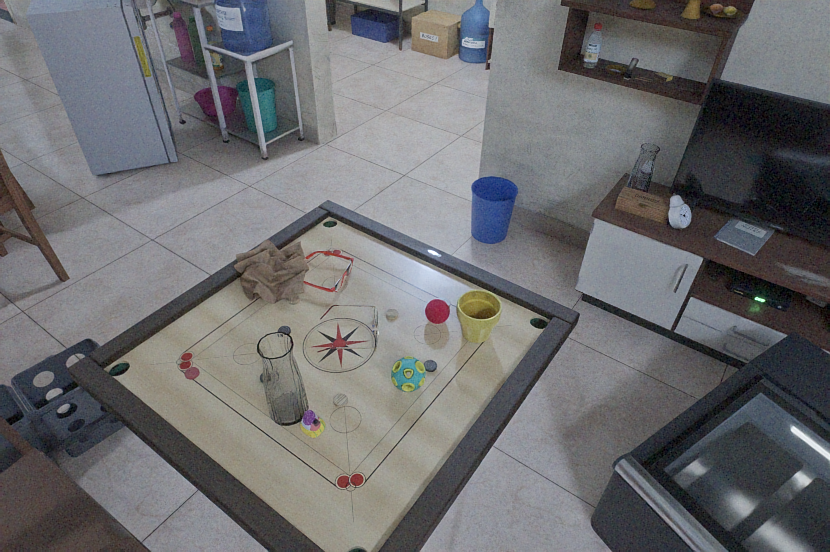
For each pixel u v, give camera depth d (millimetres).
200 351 1264
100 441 1823
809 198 1779
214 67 3221
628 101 2165
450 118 3714
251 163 3218
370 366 1239
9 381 2007
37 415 1594
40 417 1616
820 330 1871
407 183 3081
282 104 3416
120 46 2727
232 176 3105
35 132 3463
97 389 1156
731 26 1688
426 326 1336
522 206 2740
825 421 1503
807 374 1605
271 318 1347
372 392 1185
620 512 1486
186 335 1301
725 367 2114
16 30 4914
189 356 1252
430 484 1009
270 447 1082
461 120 3694
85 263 2514
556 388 2025
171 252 2584
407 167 3213
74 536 1177
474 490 1721
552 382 2045
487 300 1302
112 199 2911
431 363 1239
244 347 1275
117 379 1200
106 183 3028
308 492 1013
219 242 2648
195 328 1318
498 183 2663
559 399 1988
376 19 5066
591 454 1823
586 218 2561
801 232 1848
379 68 4374
